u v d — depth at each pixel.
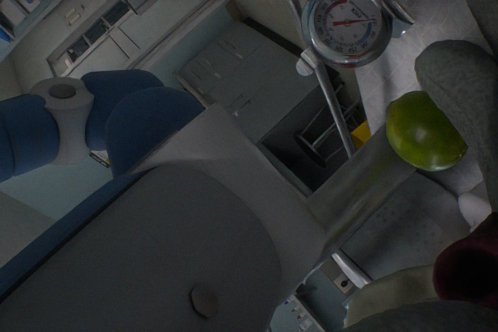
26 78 5.971
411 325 0.067
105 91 0.093
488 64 0.151
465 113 0.159
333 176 0.371
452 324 0.068
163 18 3.707
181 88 3.502
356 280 0.424
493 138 0.150
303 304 2.554
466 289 0.111
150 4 1.828
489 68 0.151
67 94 0.088
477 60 0.153
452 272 0.110
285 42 3.216
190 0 3.660
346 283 2.545
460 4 0.196
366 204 0.349
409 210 0.419
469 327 0.068
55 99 0.086
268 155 2.713
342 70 2.779
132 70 0.103
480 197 0.244
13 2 2.342
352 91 2.926
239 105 3.001
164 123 0.068
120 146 0.069
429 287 0.200
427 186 0.423
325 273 2.693
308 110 2.907
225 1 3.468
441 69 0.159
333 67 2.874
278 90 2.922
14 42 2.574
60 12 6.648
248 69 3.146
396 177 0.352
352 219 0.349
